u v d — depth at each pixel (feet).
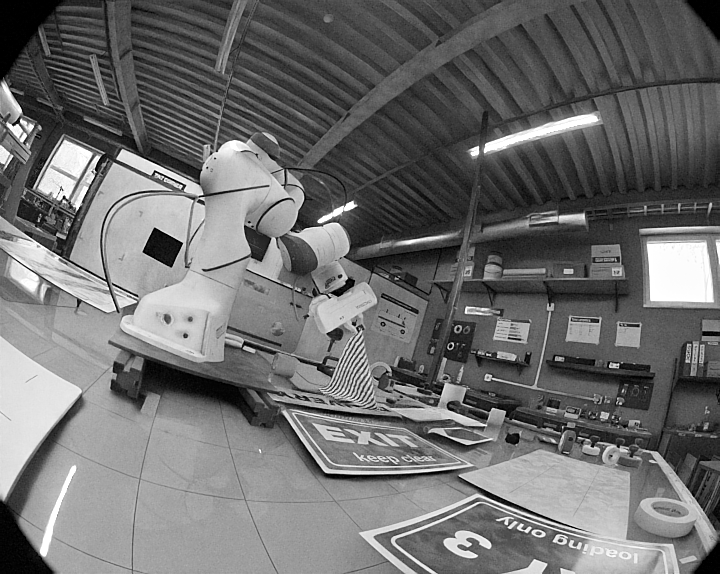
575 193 9.271
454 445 1.846
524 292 10.517
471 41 4.451
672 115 2.979
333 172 15.025
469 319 12.417
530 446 2.127
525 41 4.354
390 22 5.211
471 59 5.815
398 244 15.753
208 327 1.294
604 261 6.975
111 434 0.463
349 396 2.265
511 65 5.416
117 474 0.340
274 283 8.848
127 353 0.803
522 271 9.826
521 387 9.055
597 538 0.403
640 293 6.210
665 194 5.599
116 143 12.052
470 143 9.612
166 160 15.984
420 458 1.293
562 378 7.845
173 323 1.189
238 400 1.250
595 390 6.616
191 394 1.145
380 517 0.703
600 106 4.825
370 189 15.685
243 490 0.612
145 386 0.916
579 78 4.529
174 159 16.416
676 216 5.139
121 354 0.754
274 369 2.354
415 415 2.494
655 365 5.006
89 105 8.275
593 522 0.542
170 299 1.195
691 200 4.084
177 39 5.428
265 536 0.444
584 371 7.237
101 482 0.270
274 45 6.572
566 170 8.427
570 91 5.037
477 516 0.718
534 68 5.065
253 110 10.463
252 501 0.576
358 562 0.442
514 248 11.667
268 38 6.275
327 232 2.072
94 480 0.256
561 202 10.105
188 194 1.277
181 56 6.464
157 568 0.167
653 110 3.547
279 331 8.856
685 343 3.852
